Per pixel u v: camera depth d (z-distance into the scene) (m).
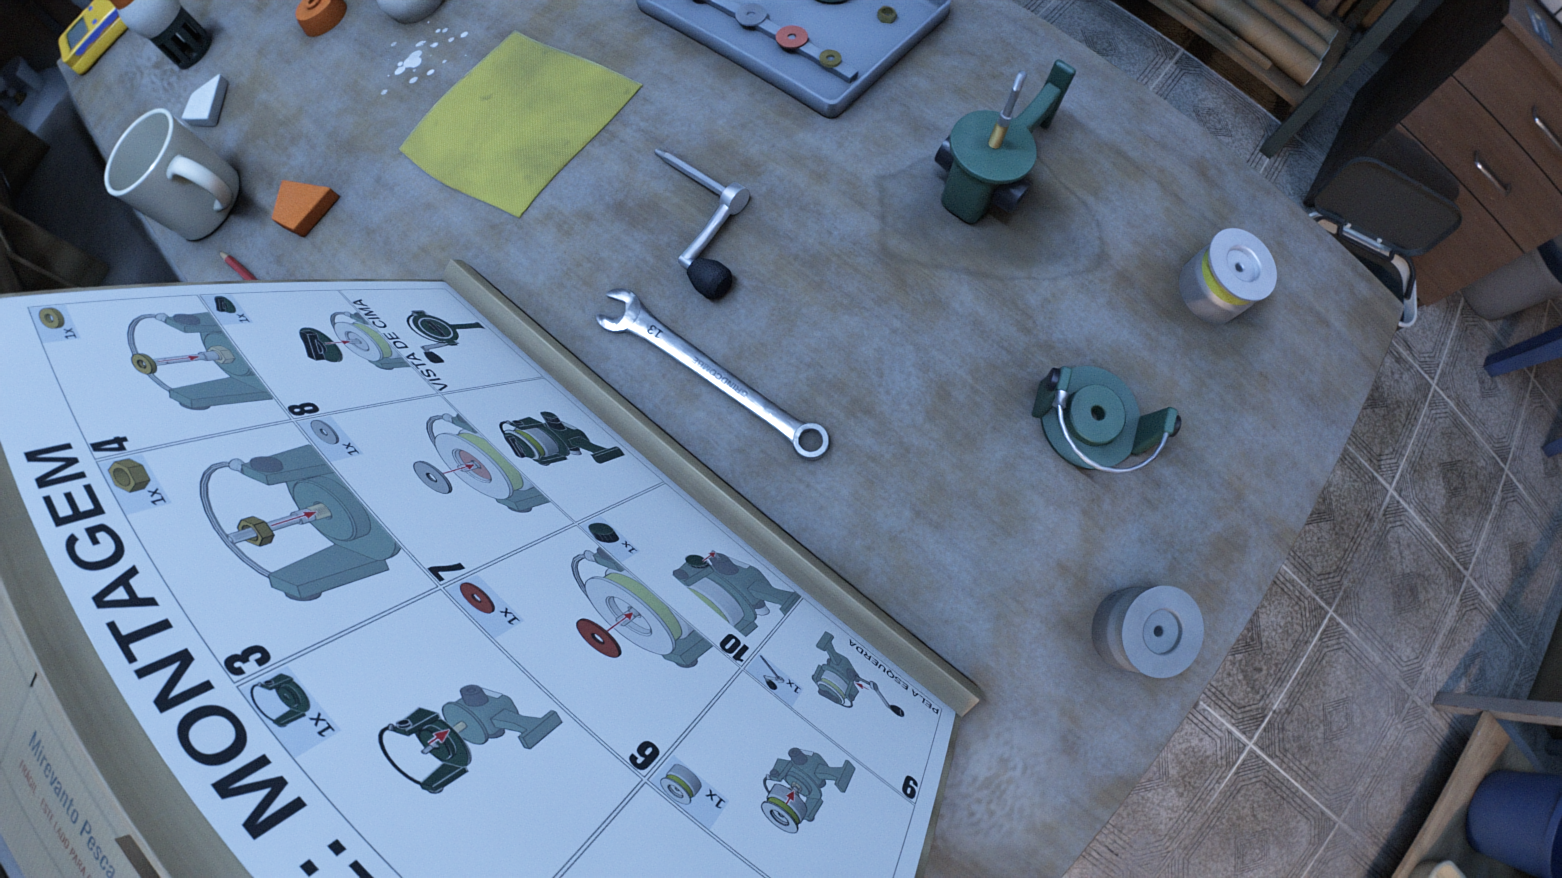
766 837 0.233
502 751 0.201
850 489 0.420
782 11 0.487
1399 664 1.178
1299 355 0.429
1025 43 0.482
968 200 0.423
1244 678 1.193
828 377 0.433
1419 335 1.318
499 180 0.467
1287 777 1.149
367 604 0.212
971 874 0.373
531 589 0.268
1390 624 1.196
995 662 0.398
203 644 0.160
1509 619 1.178
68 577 0.140
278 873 0.128
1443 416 1.279
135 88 0.521
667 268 0.450
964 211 0.437
